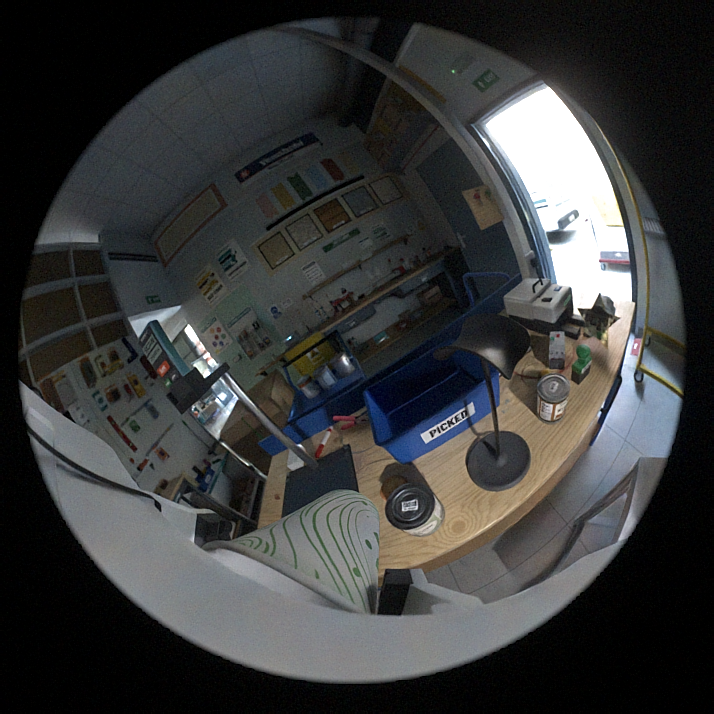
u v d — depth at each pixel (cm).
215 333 278.2
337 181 235.5
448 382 55.4
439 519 24.0
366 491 39.9
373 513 10.6
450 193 161.8
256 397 175.2
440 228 253.7
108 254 105.4
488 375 20.2
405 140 144.1
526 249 55.1
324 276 278.3
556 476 43.5
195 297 256.4
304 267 270.2
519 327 15.8
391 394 57.7
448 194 164.9
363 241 269.5
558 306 35.3
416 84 26.6
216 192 207.8
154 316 452.7
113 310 119.6
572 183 172.0
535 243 118.1
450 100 66.7
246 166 201.6
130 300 145.6
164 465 111.8
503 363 14.9
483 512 21.9
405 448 38.2
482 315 19.8
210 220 222.6
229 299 268.2
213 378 35.7
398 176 236.5
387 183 244.1
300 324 293.9
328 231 259.8
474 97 47.0
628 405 32.4
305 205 204.4
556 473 44.5
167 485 95.0
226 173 198.9
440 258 225.4
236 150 176.3
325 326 243.5
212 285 256.4
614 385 29.9
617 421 36.2
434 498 24.2
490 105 44.6
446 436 38.7
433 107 33.3
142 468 81.5
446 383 55.6
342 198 246.0
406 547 23.6
